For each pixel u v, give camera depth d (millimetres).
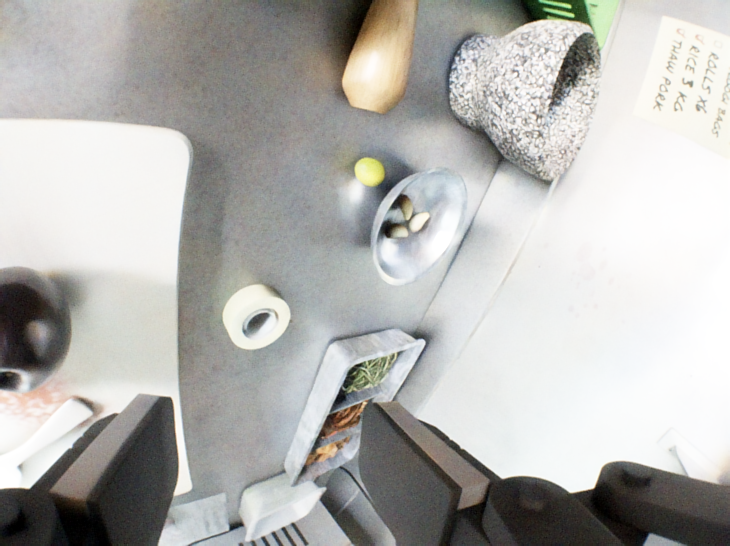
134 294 167
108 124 112
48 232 113
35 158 92
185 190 158
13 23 55
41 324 94
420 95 239
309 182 226
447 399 465
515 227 365
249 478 434
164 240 164
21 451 131
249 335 254
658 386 249
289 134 194
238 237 214
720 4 129
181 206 161
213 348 252
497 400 404
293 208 230
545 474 342
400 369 446
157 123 137
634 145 259
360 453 69
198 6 111
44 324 96
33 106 85
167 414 51
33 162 92
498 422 401
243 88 157
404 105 236
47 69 81
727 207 188
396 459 51
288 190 219
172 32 113
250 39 140
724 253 195
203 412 286
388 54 160
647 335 262
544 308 357
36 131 86
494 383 408
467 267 418
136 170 132
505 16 235
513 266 381
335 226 267
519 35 174
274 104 175
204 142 161
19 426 134
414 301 430
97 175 119
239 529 501
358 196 264
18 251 103
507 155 241
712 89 174
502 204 376
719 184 191
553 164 254
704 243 212
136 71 113
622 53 244
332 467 509
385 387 463
